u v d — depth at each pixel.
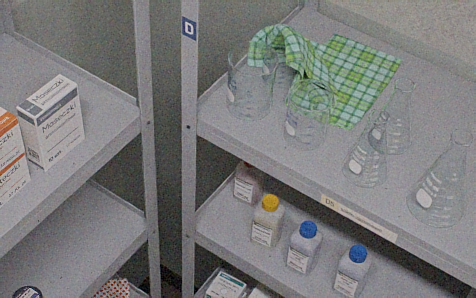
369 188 1.398
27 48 1.611
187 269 1.869
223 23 1.962
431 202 1.318
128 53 2.114
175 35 2.104
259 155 1.427
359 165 1.372
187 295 1.956
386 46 1.665
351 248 1.576
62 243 1.721
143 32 1.336
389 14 1.639
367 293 1.669
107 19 1.957
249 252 1.727
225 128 1.482
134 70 2.182
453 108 1.546
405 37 1.651
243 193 1.784
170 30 2.104
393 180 1.413
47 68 1.573
